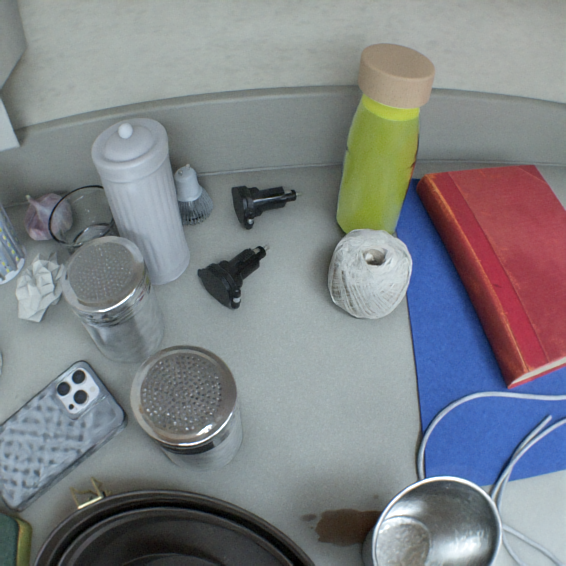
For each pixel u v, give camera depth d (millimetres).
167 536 321
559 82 470
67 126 436
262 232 484
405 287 409
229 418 285
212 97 451
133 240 395
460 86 480
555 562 293
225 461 344
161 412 284
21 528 291
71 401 370
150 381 295
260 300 441
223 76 444
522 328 383
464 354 409
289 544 262
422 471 351
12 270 442
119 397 385
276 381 398
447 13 396
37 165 468
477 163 558
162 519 314
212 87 454
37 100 417
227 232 483
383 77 319
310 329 426
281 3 381
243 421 378
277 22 399
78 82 413
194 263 462
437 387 392
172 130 470
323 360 409
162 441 274
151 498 286
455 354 409
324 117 484
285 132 496
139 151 330
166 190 369
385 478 352
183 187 459
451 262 465
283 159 528
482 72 463
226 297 422
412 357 412
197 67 430
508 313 392
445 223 456
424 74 320
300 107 470
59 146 455
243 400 388
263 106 463
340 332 425
